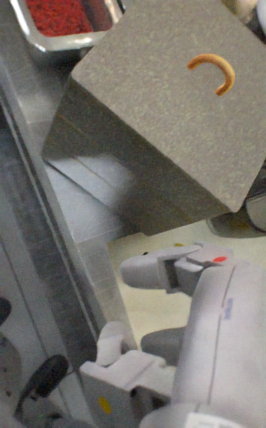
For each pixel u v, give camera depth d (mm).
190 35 273
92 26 387
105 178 325
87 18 379
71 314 903
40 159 368
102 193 357
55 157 346
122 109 236
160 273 221
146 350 243
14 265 1035
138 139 246
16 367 430
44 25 356
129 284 234
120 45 246
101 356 177
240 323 131
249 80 287
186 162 248
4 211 1053
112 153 281
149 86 248
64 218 365
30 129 369
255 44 299
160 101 250
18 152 932
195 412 103
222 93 269
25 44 385
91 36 342
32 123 371
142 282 227
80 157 317
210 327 134
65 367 1015
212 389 116
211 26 283
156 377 151
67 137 299
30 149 390
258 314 132
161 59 257
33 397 968
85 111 252
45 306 1045
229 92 276
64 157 335
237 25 295
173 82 257
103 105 233
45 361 1011
